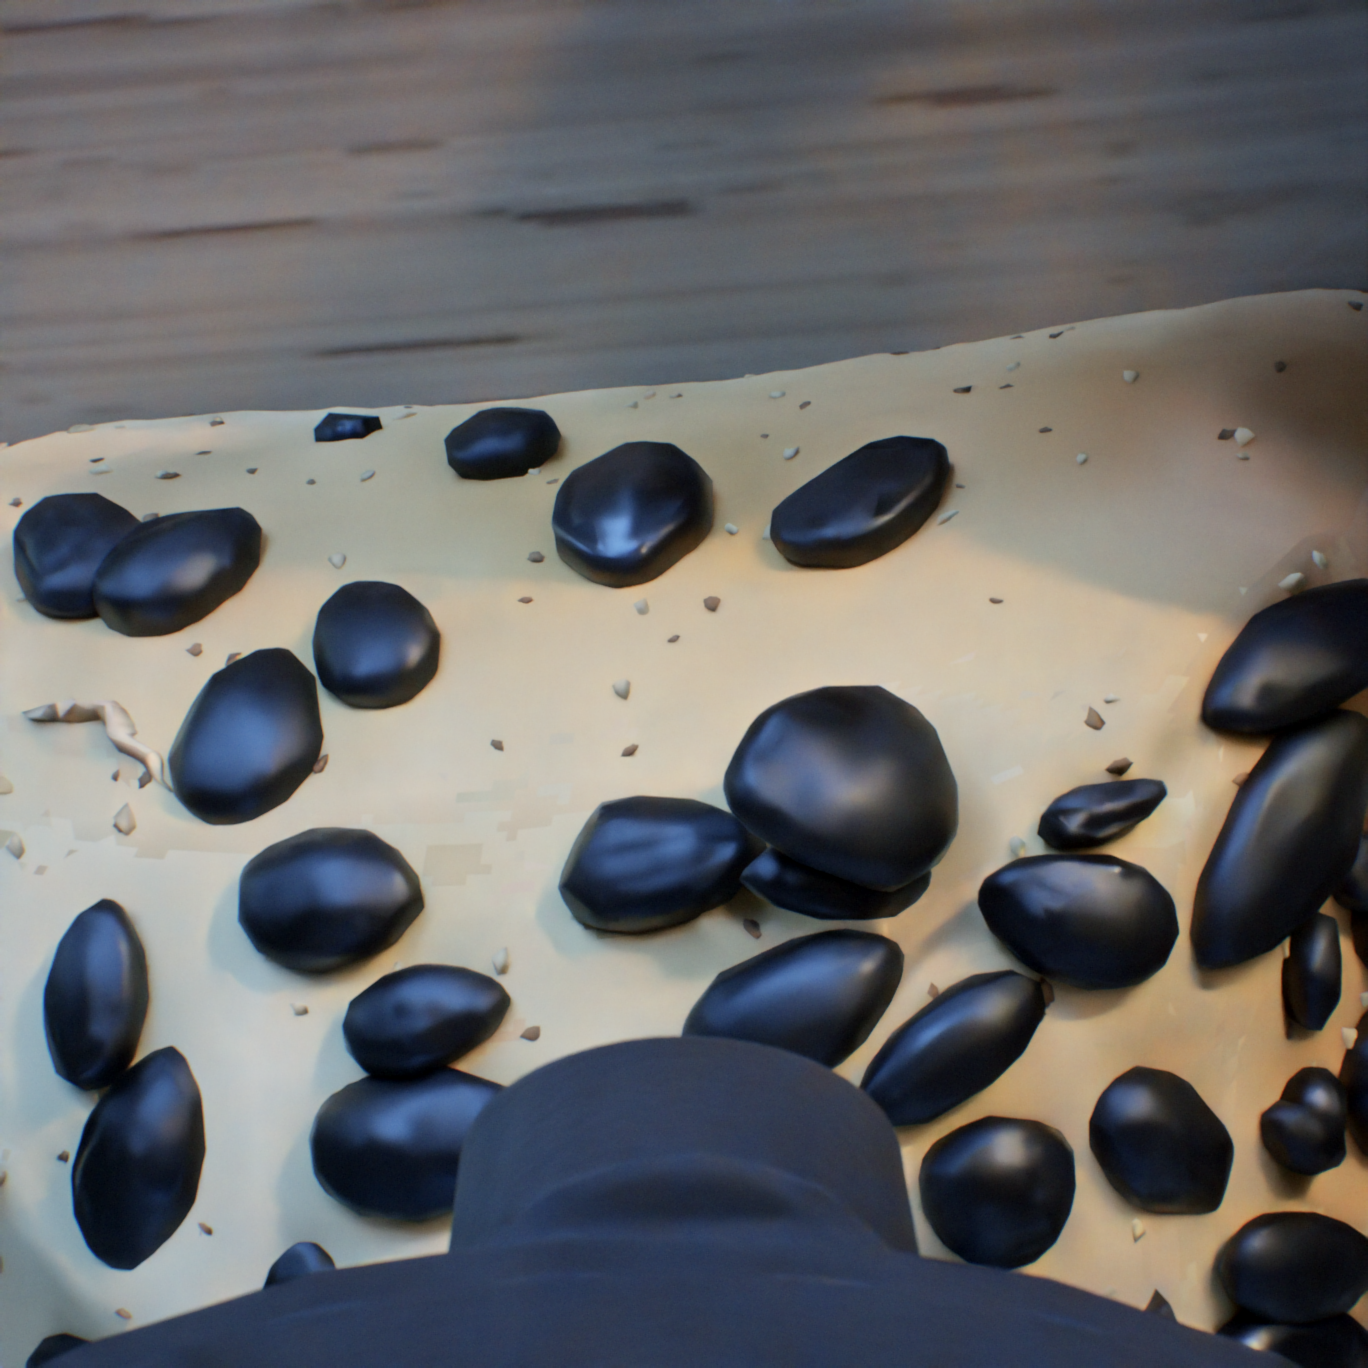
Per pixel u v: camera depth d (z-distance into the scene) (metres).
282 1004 0.150
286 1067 0.149
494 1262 0.070
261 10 0.180
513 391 0.184
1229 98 0.170
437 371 0.185
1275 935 0.146
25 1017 0.154
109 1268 0.152
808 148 0.176
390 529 0.162
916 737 0.143
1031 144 0.173
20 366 0.191
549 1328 0.067
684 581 0.154
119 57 0.183
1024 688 0.146
